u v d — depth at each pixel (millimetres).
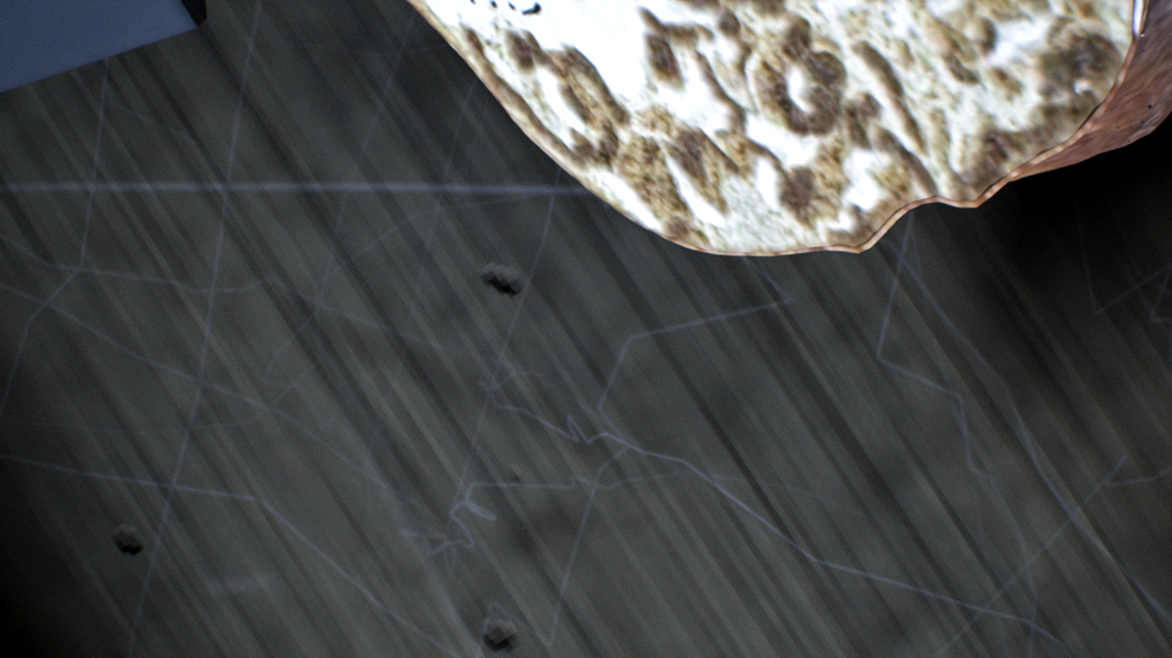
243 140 93
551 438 92
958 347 91
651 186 77
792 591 91
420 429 93
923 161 65
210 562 94
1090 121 58
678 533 92
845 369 91
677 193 77
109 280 94
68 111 94
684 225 78
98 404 94
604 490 92
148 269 94
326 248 93
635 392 92
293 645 93
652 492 92
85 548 94
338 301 93
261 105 93
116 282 94
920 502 91
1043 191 90
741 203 74
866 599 91
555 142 81
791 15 65
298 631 93
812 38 65
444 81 93
